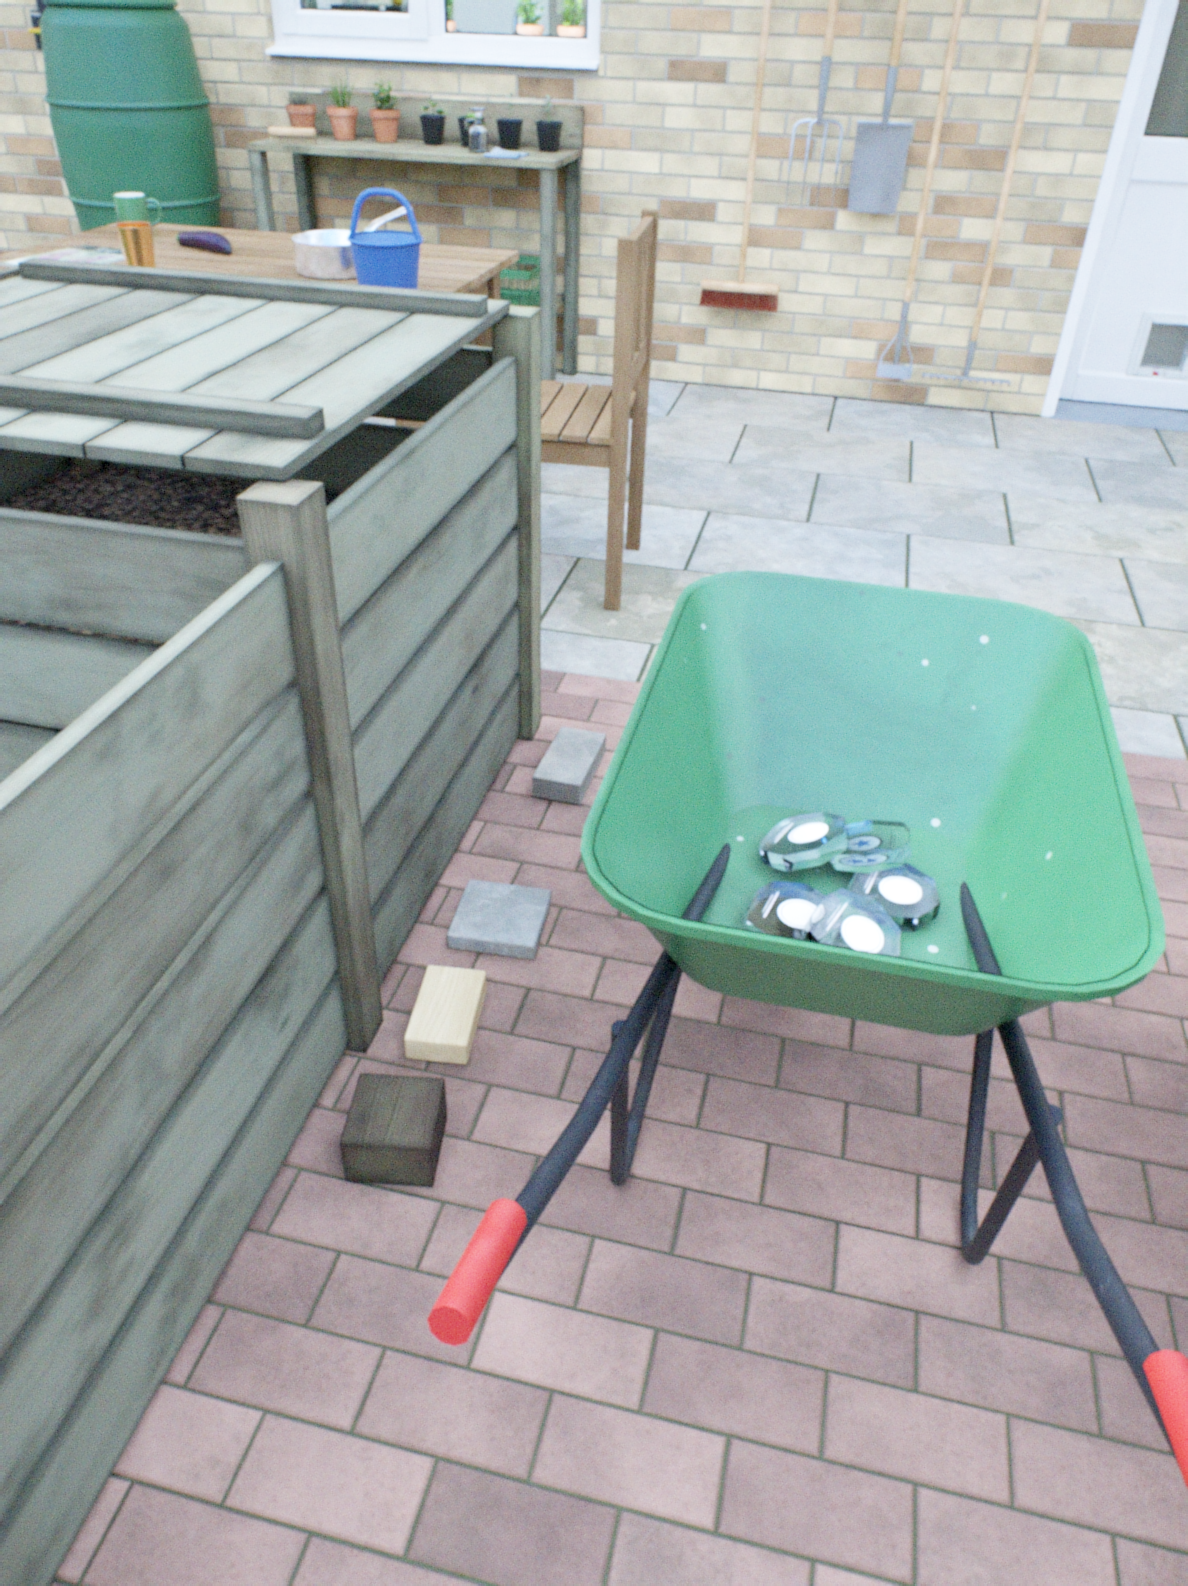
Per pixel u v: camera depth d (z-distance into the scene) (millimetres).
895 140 4006
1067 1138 1630
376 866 1706
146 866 1092
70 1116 1035
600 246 4498
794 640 1769
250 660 1228
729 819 1669
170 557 1327
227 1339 1355
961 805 1667
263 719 1293
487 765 2220
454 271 2864
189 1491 1219
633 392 3025
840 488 3752
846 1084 1699
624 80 4161
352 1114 1524
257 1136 1441
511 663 2274
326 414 1418
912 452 4082
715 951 1200
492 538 2016
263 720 1292
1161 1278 1453
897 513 3584
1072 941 1266
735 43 4017
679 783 1537
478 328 1819
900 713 1720
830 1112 1655
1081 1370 1353
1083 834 1362
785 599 1786
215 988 1268
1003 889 1490
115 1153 1119
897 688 1729
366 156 4118
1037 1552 1193
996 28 3822
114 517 2112
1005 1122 1649
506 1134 1608
